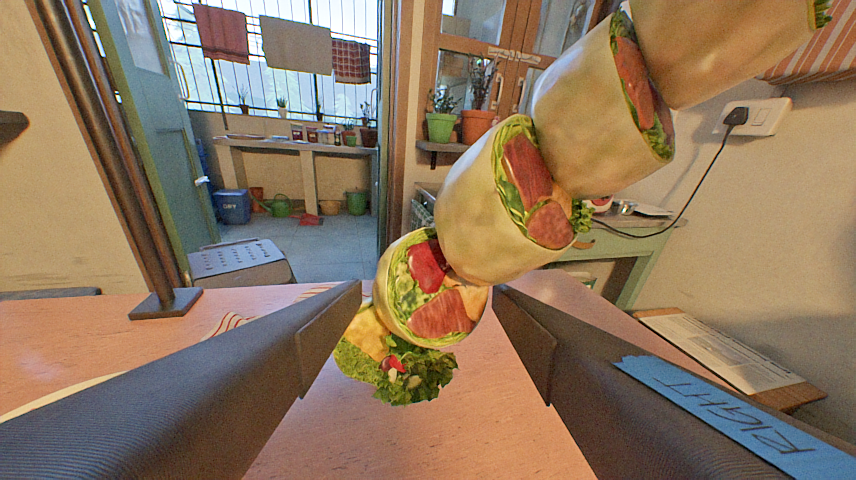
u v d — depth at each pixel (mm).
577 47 71
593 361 51
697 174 955
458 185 79
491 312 433
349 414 262
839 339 692
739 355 799
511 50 1154
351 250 2202
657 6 64
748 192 837
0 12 684
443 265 104
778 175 778
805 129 729
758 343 830
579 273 1152
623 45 64
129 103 919
